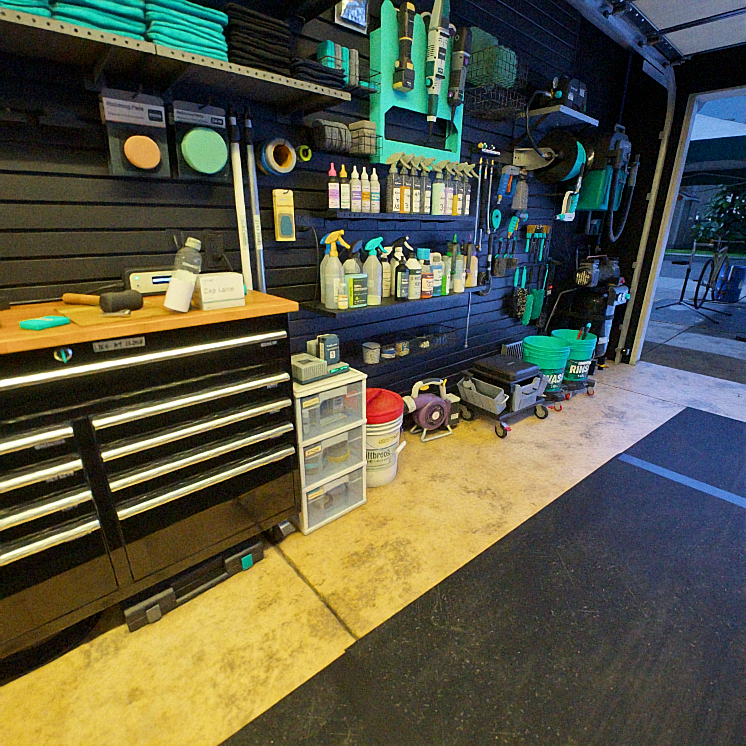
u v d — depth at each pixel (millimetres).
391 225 2025
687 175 6954
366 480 1909
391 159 1741
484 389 2449
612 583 1407
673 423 2575
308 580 1417
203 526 1268
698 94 2925
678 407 2817
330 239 1628
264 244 1620
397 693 1068
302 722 1000
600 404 2854
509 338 3077
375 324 2132
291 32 1482
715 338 4629
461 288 2130
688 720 1004
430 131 1895
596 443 2336
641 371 3522
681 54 2598
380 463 1879
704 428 2513
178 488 1163
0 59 1017
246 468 1280
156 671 1113
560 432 2459
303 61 1238
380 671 1121
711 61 2830
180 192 1375
